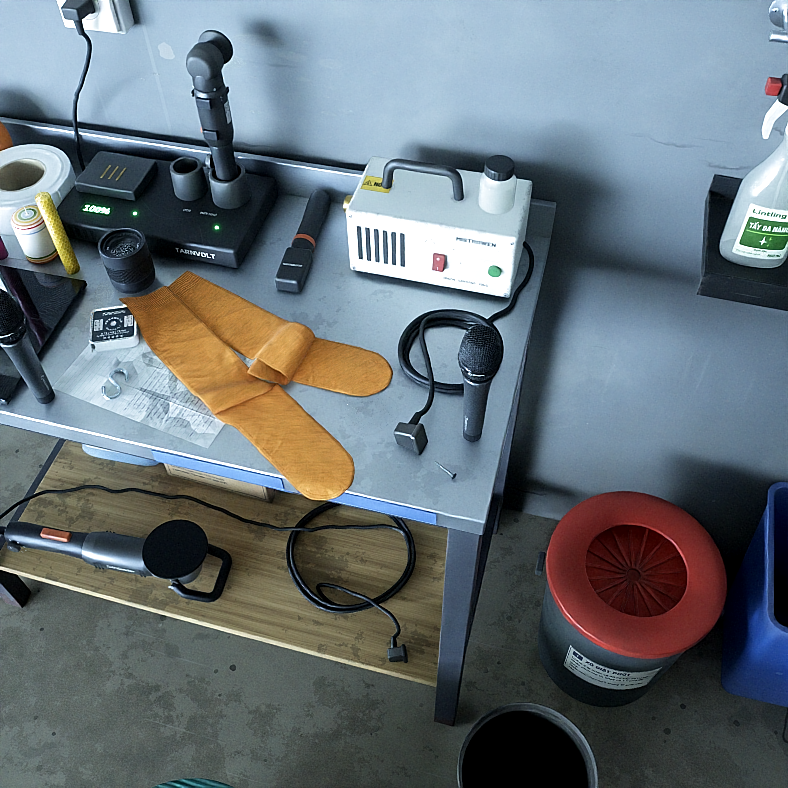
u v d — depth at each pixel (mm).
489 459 1012
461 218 1101
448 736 1630
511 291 1158
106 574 1654
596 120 1112
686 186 1153
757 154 1087
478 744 1436
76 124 1314
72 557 1677
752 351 1357
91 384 1090
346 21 1095
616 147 1135
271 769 1596
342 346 1121
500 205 1116
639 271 1292
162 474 1795
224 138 1153
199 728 1644
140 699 1680
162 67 1228
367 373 1092
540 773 1569
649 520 1505
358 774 1589
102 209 1242
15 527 1645
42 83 1310
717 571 1437
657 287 1307
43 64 1280
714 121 1067
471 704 1667
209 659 1730
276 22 1123
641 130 1105
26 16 1218
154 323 1147
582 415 1600
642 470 1685
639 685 1536
